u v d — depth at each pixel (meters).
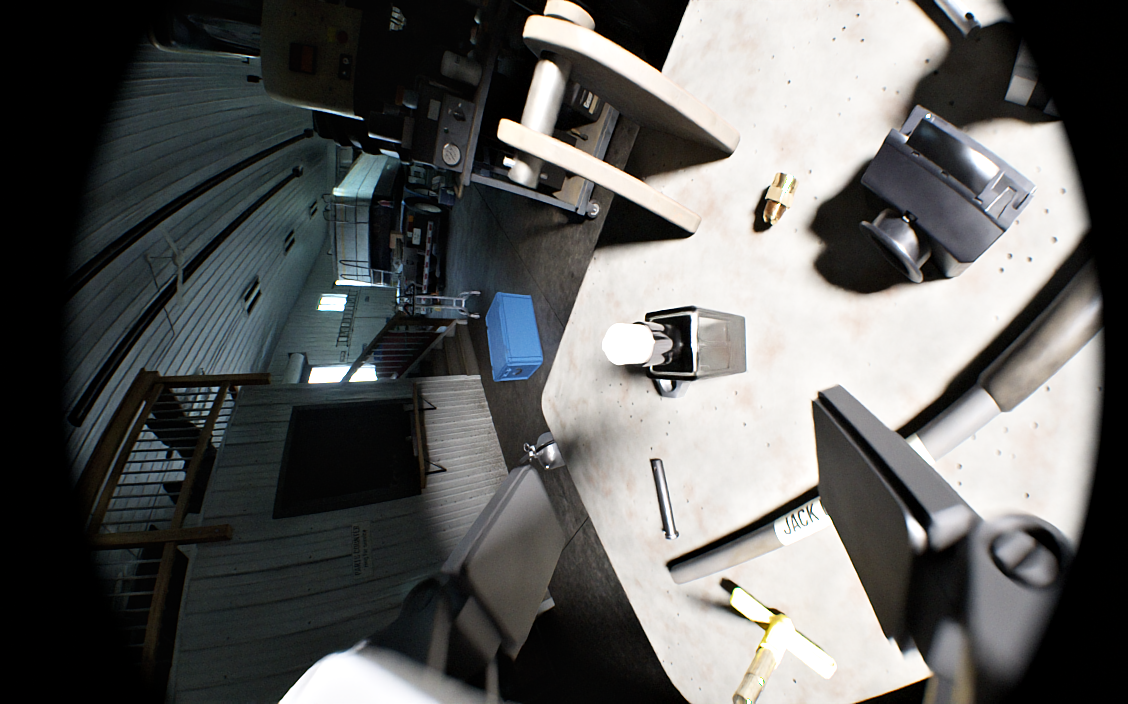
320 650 1.320
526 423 2.587
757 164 0.215
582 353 0.441
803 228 0.189
